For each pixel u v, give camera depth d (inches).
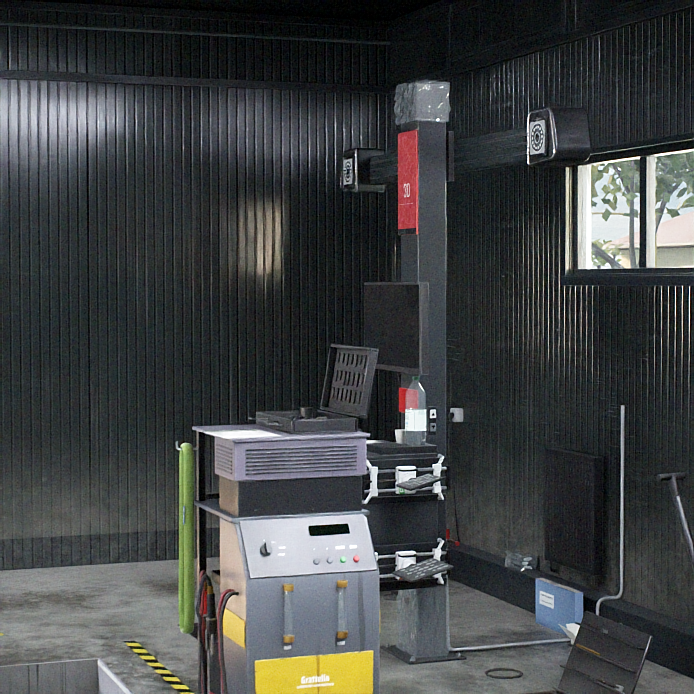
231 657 230.04
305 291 435.82
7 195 407.42
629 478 327.21
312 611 226.42
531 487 367.73
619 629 272.40
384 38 441.15
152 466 422.87
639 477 323.57
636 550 325.06
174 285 423.22
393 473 299.23
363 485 294.08
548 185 357.76
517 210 372.11
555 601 337.47
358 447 233.45
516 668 305.27
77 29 412.05
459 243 402.14
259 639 223.86
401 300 307.38
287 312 434.26
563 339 352.43
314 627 226.61
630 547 327.24
